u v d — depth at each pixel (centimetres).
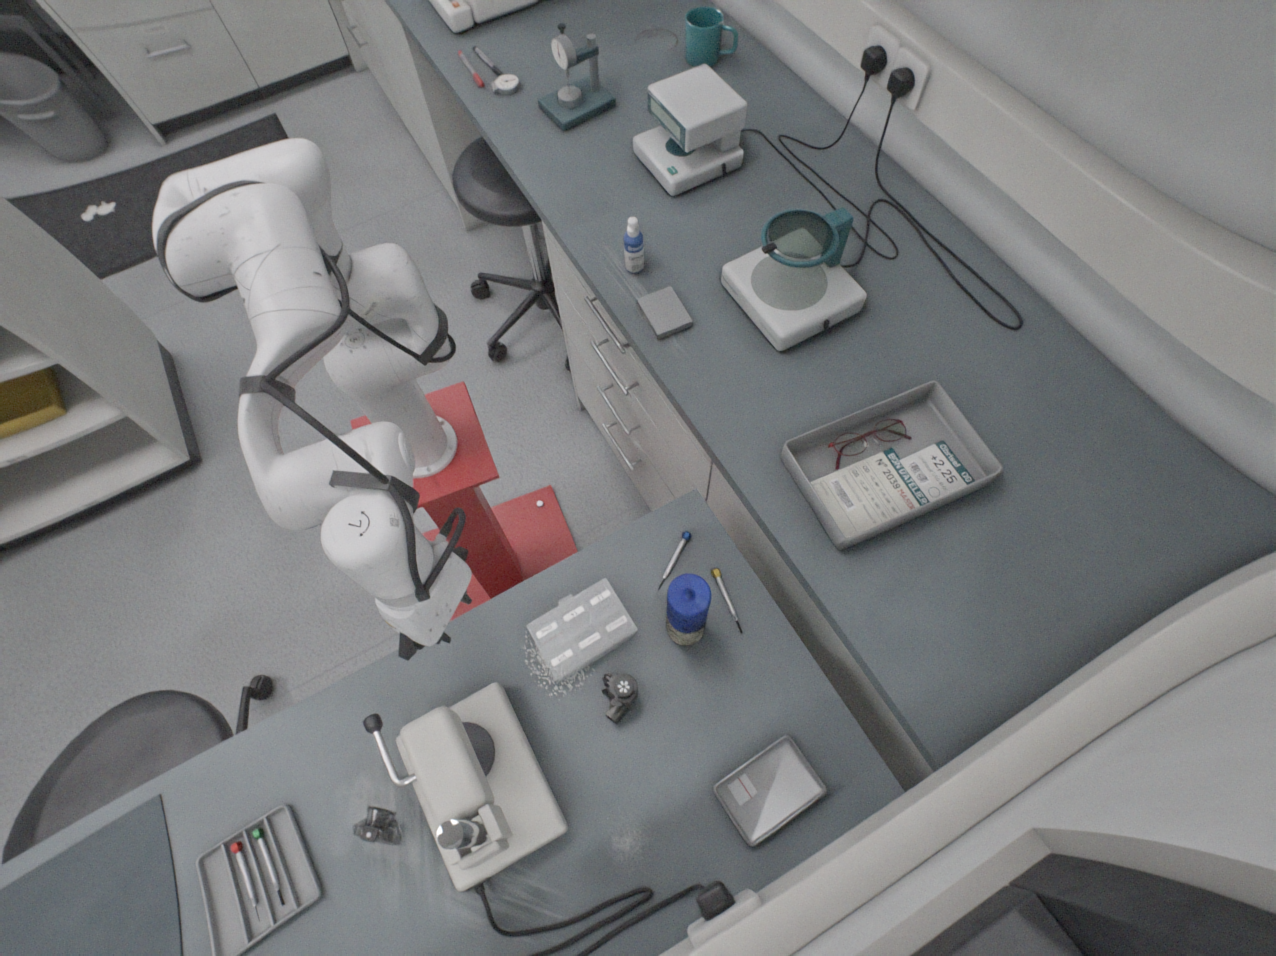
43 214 267.8
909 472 103.8
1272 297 86.1
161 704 133.9
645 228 129.4
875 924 61.3
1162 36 88.9
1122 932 47.0
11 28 296.3
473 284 235.5
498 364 227.2
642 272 124.6
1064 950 51.7
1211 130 88.4
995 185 117.4
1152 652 78.6
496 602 110.6
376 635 188.2
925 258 123.2
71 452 206.4
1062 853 58.3
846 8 121.5
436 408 130.2
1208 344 93.3
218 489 210.7
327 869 94.2
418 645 81.6
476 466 124.3
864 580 97.3
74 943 92.8
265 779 99.9
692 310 120.3
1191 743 59.7
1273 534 97.7
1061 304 116.6
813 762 98.0
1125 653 79.1
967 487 98.2
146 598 195.7
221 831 96.9
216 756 101.6
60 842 98.0
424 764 80.1
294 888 93.1
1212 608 80.6
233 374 230.1
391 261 91.4
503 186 176.3
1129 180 95.8
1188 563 96.2
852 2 119.6
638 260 121.5
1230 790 49.7
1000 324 116.0
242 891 93.3
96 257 257.2
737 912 70.2
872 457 105.3
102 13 250.3
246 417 64.1
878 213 128.5
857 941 60.0
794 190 132.1
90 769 128.4
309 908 92.2
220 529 204.6
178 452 201.1
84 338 175.5
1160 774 56.5
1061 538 98.7
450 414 129.5
